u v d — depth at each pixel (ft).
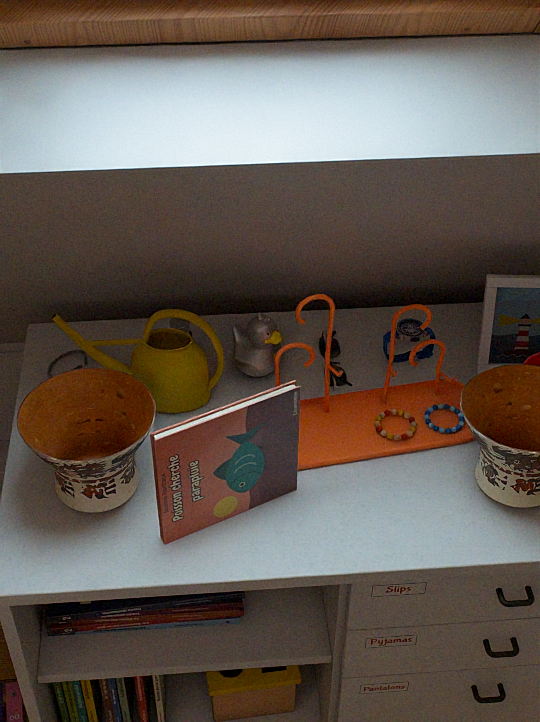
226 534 4.337
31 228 4.294
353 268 5.183
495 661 4.792
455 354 5.265
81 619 4.825
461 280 5.541
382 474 4.610
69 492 4.328
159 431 3.916
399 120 3.812
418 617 4.499
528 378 4.497
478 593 4.417
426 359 5.233
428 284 5.580
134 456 4.690
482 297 5.939
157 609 4.838
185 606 4.852
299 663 4.843
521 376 4.500
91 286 5.205
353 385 5.076
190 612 4.872
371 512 4.436
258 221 4.388
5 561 4.221
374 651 4.649
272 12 3.680
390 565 4.214
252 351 5.033
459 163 3.882
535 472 4.239
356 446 4.732
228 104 3.787
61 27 3.656
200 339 5.350
